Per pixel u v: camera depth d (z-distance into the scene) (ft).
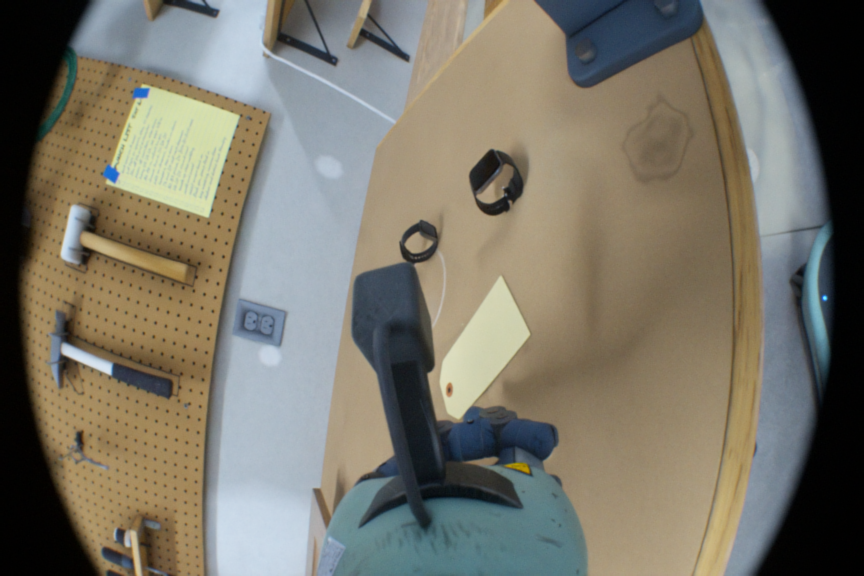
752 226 0.330
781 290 1.584
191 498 1.617
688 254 0.438
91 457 1.208
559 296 0.696
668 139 0.493
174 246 1.708
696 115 0.435
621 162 0.595
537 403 0.687
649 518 0.392
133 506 1.348
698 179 0.431
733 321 0.351
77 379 1.222
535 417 0.682
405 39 2.857
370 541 0.221
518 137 0.938
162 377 1.508
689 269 0.433
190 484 1.629
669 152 0.490
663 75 0.505
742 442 0.289
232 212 1.937
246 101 2.057
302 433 2.181
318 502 1.559
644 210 0.533
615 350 0.543
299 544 2.062
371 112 2.627
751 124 1.897
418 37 2.943
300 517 2.098
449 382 1.000
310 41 2.339
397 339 0.233
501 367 0.808
